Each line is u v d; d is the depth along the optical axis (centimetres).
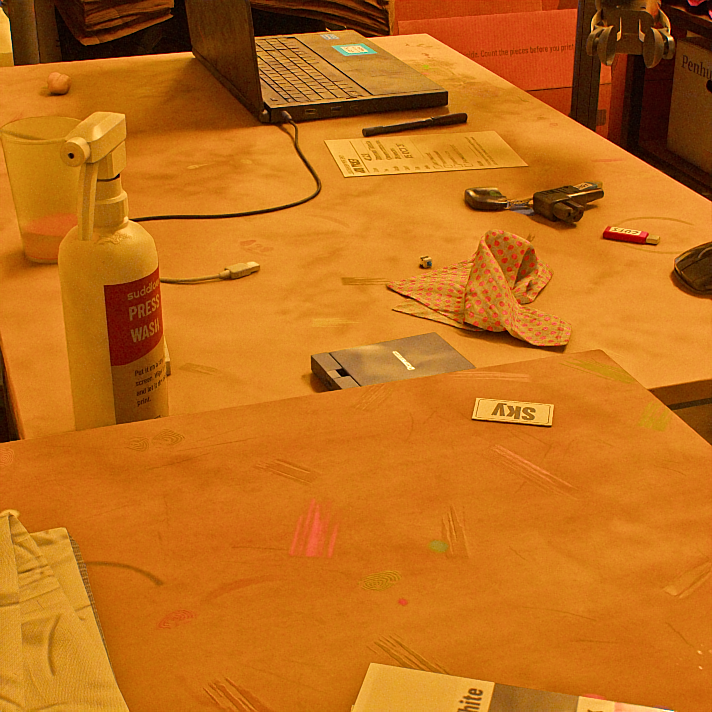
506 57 309.3
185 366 108.7
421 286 122.2
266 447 65.4
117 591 54.9
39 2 254.7
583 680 49.9
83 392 94.0
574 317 117.3
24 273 126.0
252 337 113.6
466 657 51.1
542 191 140.0
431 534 58.6
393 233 135.4
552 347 111.9
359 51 194.8
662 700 48.9
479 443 65.7
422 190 147.1
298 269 126.9
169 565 56.5
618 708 47.4
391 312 118.2
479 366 108.7
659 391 105.8
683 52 341.8
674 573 56.0
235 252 130.8
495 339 113.3
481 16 305.8
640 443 65.7
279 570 56.2
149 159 156.8
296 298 120.9
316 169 153.5
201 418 68.0
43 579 52.1
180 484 62.3
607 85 318.4
